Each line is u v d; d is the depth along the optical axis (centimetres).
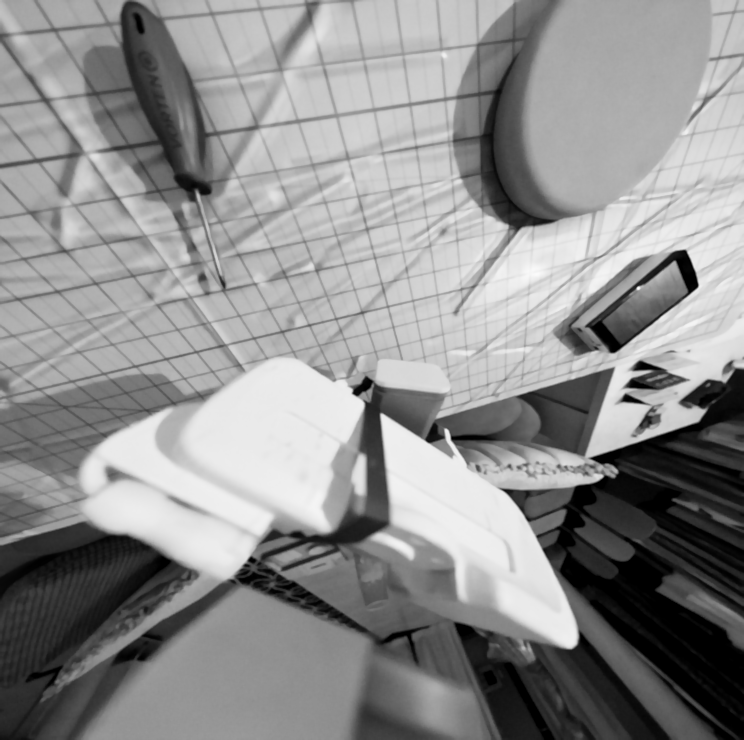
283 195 13.8
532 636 7.2
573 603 170.9
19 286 13.3
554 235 18.7
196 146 11.0
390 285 17.8
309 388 9.9
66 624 67.2
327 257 16.0
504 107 13.0
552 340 24.2
